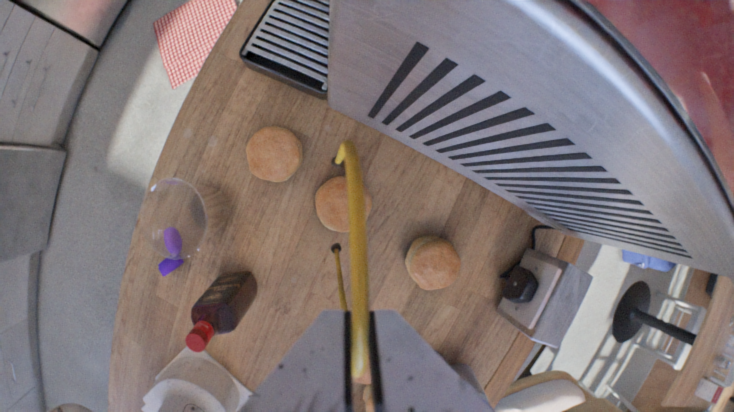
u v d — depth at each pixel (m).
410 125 0.304
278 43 0.367
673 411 1.982
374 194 0.442
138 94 1.191
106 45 1.134
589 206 0.250
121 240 1.228
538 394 0.977
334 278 0.444
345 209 0.393
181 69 1.207
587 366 1.614
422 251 0.411
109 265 1.225
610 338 1.623
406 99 0.238
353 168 0.093
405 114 0.279
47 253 1.156
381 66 0.198
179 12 1.172
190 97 0.400
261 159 0.376
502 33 0.108
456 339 0.475
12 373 0.791
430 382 0.067
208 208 0.415
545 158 0.208
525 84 0.135
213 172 0.413
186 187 0.409
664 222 0.174
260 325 0.436
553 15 0.085
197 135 0.406
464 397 0.062
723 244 0.127
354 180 0.089
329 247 0.440
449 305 0.468
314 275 0.440
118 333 0.406
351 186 0.088
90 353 1.225
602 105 0.112
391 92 0.238
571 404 0.965
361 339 0.084
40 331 1.159
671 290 1.703
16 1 0.445
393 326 0.086
